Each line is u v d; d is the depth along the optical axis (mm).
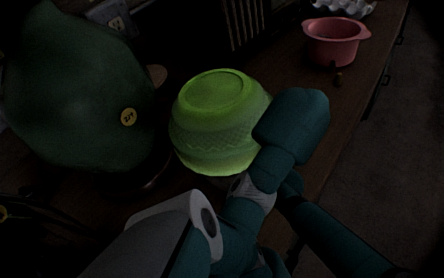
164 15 574
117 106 203
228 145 180
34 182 377
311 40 403
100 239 262
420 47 1860
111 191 298
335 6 573
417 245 880
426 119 1320
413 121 1335
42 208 191
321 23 436
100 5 418
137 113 225
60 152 197
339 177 1204
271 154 70
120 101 204
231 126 174
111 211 303
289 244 249
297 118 70
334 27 437
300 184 112
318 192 265
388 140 1287
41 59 163
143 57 579
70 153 199
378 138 1313
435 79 1542
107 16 429
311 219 77
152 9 541
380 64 399
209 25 404
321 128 72
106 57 192
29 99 162
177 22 463
